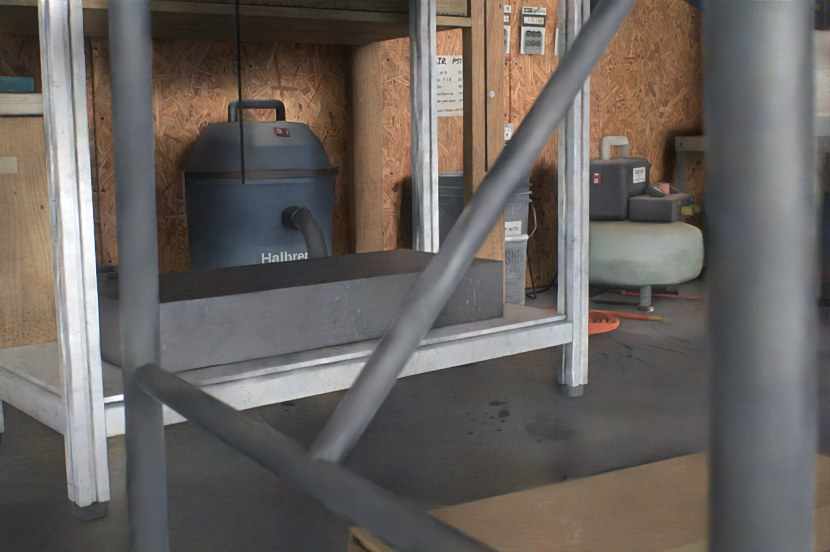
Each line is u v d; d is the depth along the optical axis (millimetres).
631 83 3286
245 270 1740
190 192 2292
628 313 2712
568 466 1477
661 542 592
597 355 2208
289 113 2661
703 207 3525
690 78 3426
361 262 1825
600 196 2782
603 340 2366
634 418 1718
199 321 1448
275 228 2244
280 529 1256
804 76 220
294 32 2291
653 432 1636
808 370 227
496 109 2286
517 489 1385
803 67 220
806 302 225
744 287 225
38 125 1859
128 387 632
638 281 2718
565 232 1831
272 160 2228
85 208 1243
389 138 2829
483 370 2086
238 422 501
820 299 2865
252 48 2587
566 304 1851
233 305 1481
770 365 225
